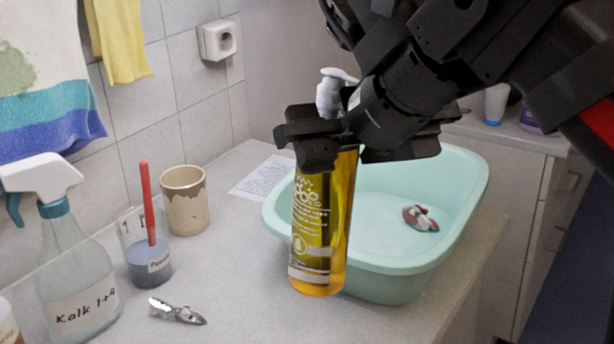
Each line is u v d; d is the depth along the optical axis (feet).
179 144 3.630
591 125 0.861
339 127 1.408
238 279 2.839
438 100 1.174
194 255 3.028
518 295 5.469
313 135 1.410
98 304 2.489
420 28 1.040
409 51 1.123
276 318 2.591
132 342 2.511
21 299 2.800
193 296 2.747
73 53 2.570
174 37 3.364
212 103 3.798
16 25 2.321
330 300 2.679
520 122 4.905
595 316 6.476
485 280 5.598
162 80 3.369
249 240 3.123
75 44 2.562
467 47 0.989
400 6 1.120
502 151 4.904
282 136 1.350
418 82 1.141
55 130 2.542
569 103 0.863
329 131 1.429
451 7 0.966
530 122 4.807
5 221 2.770
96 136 2.880
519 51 0.906
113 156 3.206
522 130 4.904
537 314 6.515
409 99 1.191
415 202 3.370
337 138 1.418
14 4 2.290
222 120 3.933
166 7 3.257
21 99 2.416
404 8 1.118
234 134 4.088
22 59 2.375
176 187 3.003
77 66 2.598
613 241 7.640
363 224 3.190
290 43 4.441
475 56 0.981
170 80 3.423
